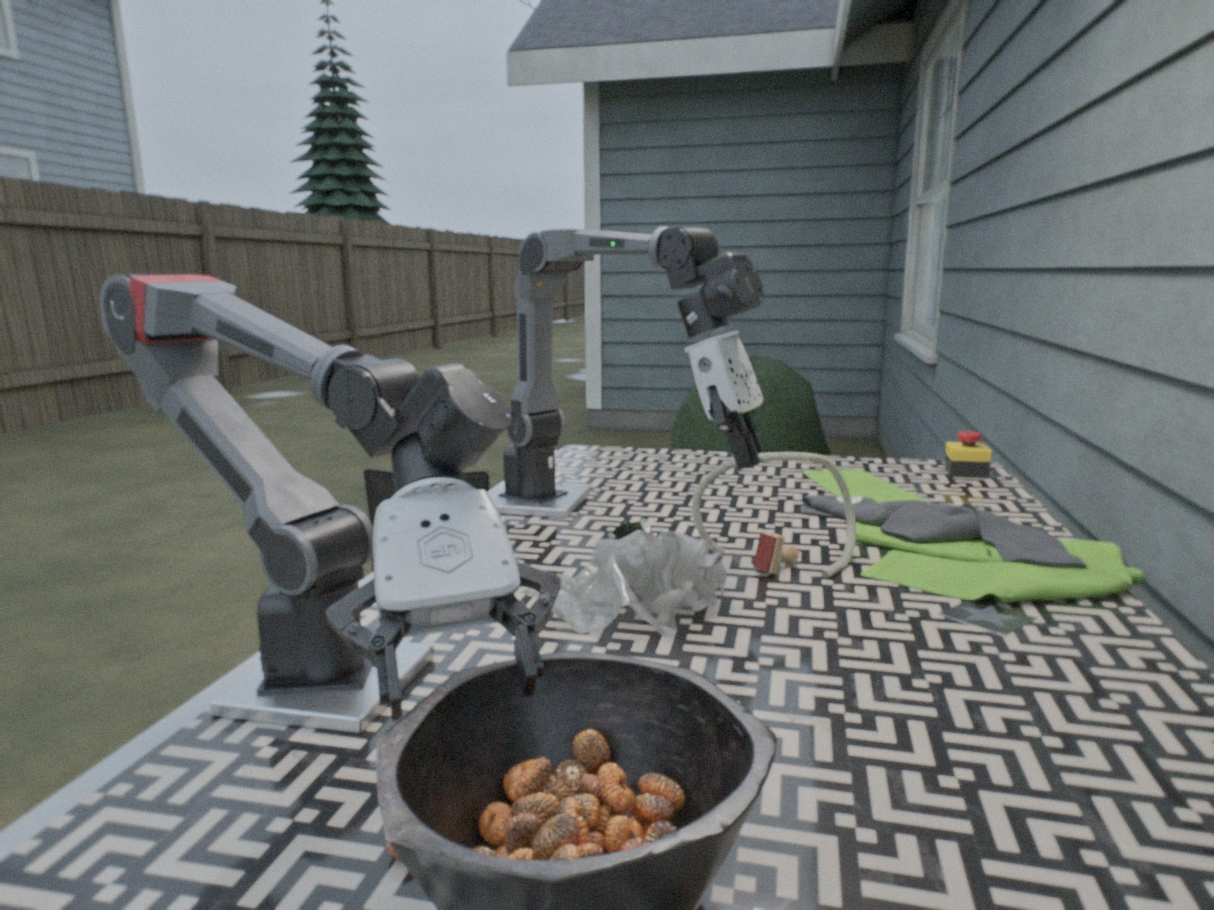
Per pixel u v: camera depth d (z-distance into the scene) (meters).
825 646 0.872
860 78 5.133
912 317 4.454
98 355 6.523
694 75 4.976
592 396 5.931
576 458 1.754
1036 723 0.726
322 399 0.698
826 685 0.791
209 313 0.747
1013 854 0.567
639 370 5.829
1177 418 1.248
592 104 5.513
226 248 7.895
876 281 5.358
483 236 14.166
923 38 4.211
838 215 5.321
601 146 5.561
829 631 0.908
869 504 1.310
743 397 1.058
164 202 7.126
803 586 1.037
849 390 5.530
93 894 0.539
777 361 4.213
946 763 0.668
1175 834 0.588
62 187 6.171
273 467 0.779
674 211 5.547
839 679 0.802
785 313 5.521
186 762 0.678
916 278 4.410
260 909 0.523
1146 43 1.426
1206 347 1.163
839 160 5.255
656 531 1.259
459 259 13.211
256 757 0.683
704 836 0.419
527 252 1.266
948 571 1.080
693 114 5.391
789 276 5.473
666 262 1.087
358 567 0.787
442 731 0.549
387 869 0.554
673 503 1.410
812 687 0.787
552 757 0.596
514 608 0.595
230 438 0.774
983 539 1.205
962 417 2.829
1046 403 1.862
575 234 1.213
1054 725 0.724
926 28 4.140
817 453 3.961
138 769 0.670
